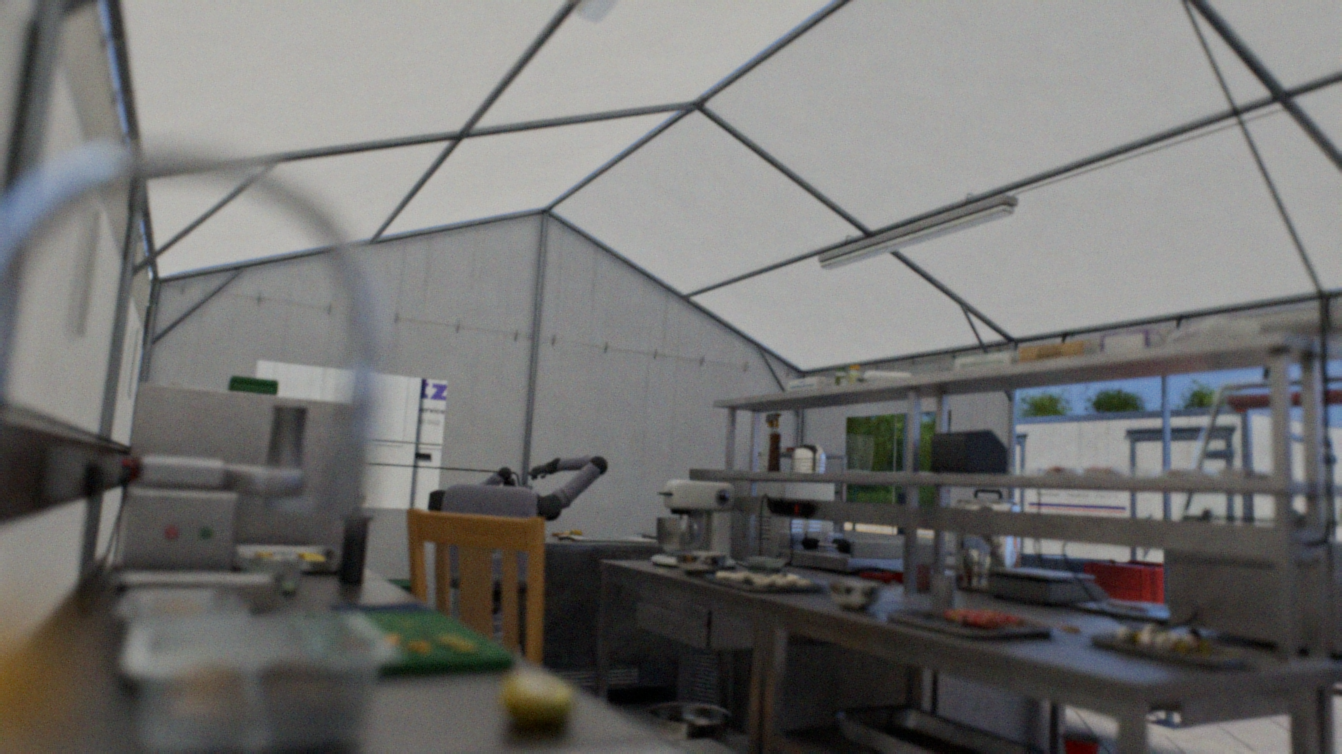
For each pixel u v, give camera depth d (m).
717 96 3.907
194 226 2.962
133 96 2.254
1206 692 1.711
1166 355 2.171
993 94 3.240
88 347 2.450
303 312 4.915
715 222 4.957
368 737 1.008
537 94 3.271
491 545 2.648
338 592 2.226
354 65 2.502
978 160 3.615
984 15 2.934
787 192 4.395
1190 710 2.241
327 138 3.122
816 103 3.677
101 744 0.929
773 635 2.612
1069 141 3.321
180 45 2.119
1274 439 1.991
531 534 2.569
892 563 3.769
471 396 5.338
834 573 3.714
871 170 3.958
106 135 2.202
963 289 4.604
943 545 3.009
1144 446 8.166
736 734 3.757
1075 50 2.927
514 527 2.611
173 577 1.884
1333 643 2.032
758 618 2.687
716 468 6.132
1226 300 3.843
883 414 5.756
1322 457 2.041
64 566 2.494
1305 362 2.072
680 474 5.999
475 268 5.411
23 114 1.172
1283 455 1.971
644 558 4.943
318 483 3.250
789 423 6.448
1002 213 3.665
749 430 6.278
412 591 2.764
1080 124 3.221
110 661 1.315
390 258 5.170
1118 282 4.005
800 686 3.509
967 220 3.811
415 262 5.238
